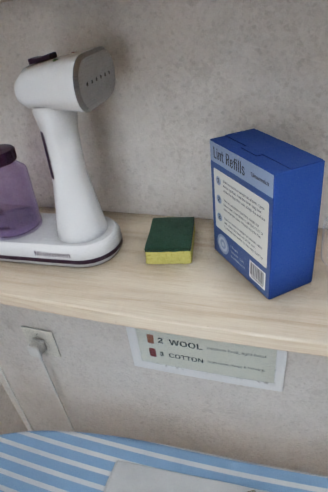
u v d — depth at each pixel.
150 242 0.530
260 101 0.499
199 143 0.555
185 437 0.992
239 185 0.435
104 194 0.649
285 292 0.461
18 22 0.527
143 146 0.582
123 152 0.596
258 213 0.418
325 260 0.507
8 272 0.543
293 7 0.428
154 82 0.524
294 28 0.440
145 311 0.458
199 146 0.557
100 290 0.495
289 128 0.507
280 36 0.449
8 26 0.534
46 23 0.517
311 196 0.405
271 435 0.885
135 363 0.847
